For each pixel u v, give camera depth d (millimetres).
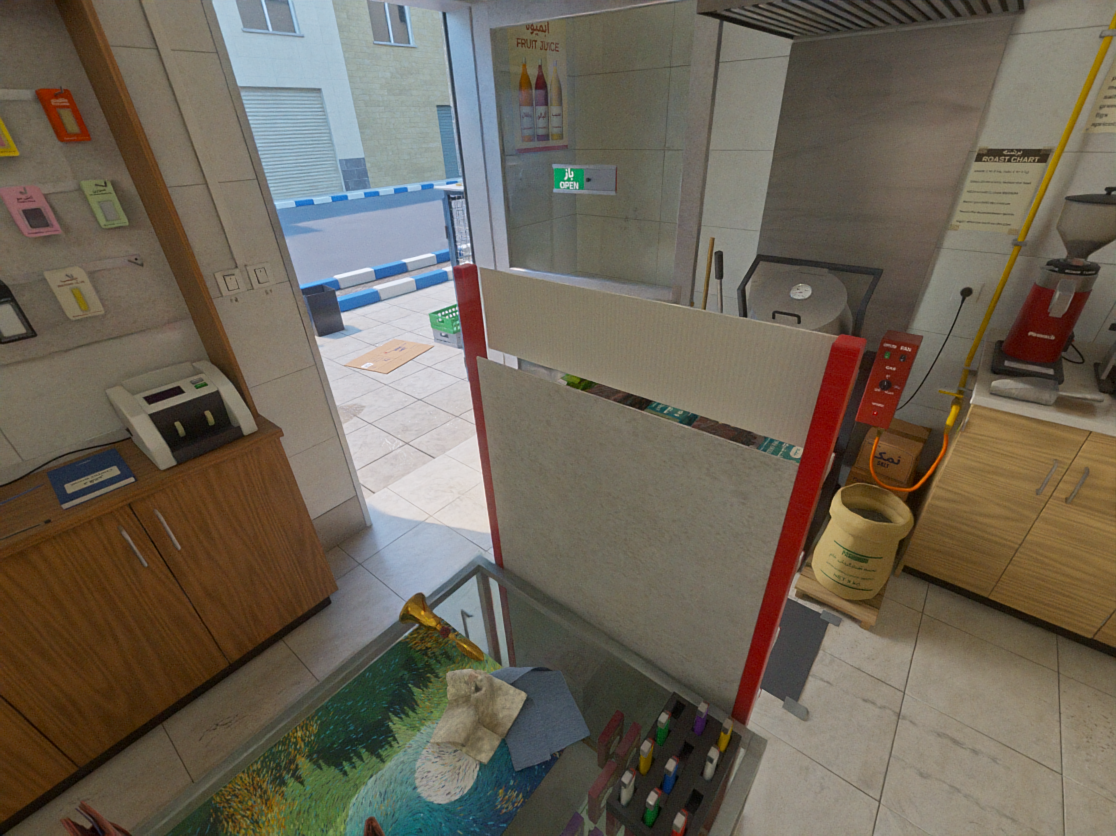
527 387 751
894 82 1839
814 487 522
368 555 2290
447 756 715
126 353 1518
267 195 1677
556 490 816
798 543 563
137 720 1550
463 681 781
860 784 1456
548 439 773
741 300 1972
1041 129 1670
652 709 919
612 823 761
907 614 1941
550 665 1111
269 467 1629
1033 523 1694
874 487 1904
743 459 566
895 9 1480
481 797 671
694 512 647
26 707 1317
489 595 1110
